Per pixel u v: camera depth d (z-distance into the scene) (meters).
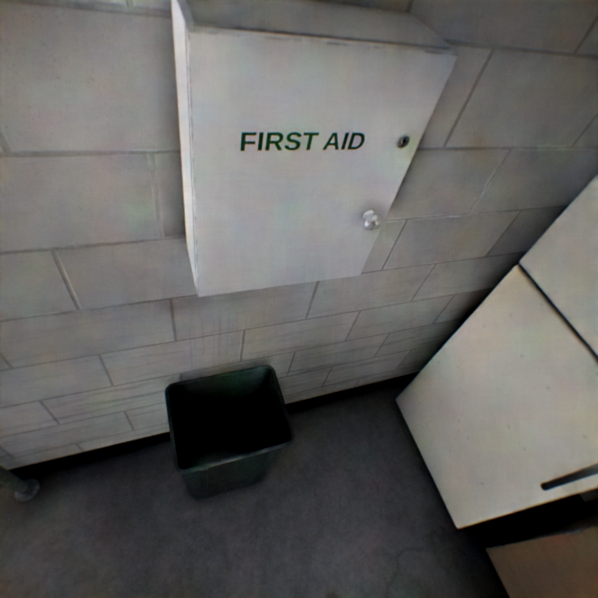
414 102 0.554
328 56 0.465
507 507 1.370
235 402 1.494
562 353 1.095
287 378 1.583
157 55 0.540
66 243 0.738
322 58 0.465
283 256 0.735
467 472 1.545
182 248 0.843
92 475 1.574
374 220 0.687
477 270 1.355
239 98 0.472
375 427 1.929
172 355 1.173
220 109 0.476
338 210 0.682
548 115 0.868
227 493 1.625
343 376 1.765
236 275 0.736
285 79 0.471
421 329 1.616
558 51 0.741
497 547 1.505
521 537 1.461
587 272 0.999
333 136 0.557
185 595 1.394
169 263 0.866
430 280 1.305
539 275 1.129
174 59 0.550
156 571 1.421
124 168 0.656
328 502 1.674
